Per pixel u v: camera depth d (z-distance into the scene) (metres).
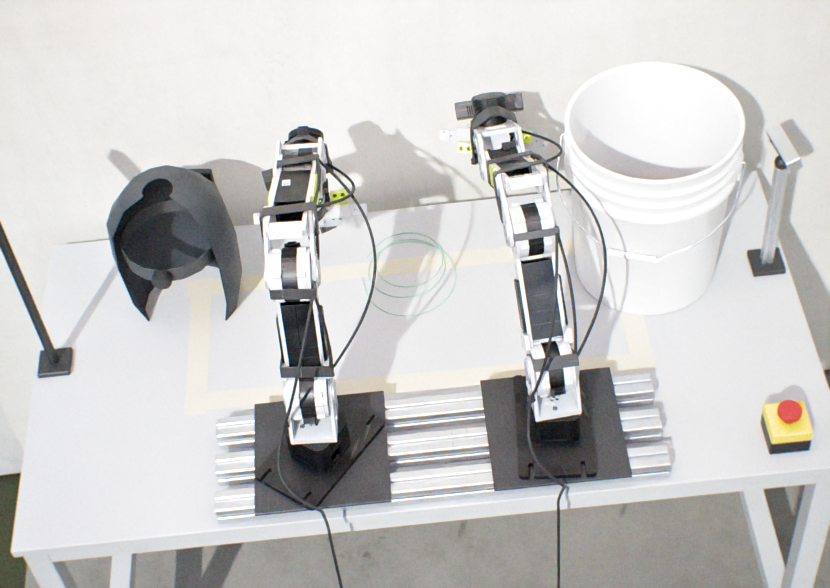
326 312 2.694
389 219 2.841
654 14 2.632
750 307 2.618
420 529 3.312
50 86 2.622
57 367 2.645
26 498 2.472
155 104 2.678
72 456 2.523
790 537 3.218
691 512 3.282
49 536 2.417
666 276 2.535
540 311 2.301
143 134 2.730
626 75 2.541
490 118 2.524
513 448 2.401
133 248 2.698
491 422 2.440
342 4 2.548
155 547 2.443
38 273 2.987
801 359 2.531
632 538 3.250
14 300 3.042
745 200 2.795
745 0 2.629
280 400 2.566
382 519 2.425
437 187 2.912
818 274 3.235
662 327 2.604
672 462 2.411
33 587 3.295
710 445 2.427
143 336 2.693
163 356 2.657
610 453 2.378
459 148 2.650
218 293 2.748
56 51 2.564
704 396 2.495
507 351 2.597
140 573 3.296
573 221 2.610
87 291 2.781
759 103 2.824
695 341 2.577
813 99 2.830
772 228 2.602
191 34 2.565
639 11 2.624
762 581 2.947
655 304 2.596
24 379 3.241
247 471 2.428
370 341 2.639
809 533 2.555
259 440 2.455
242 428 2.482
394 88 2.705
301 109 2.721
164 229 2.742
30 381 3.248
